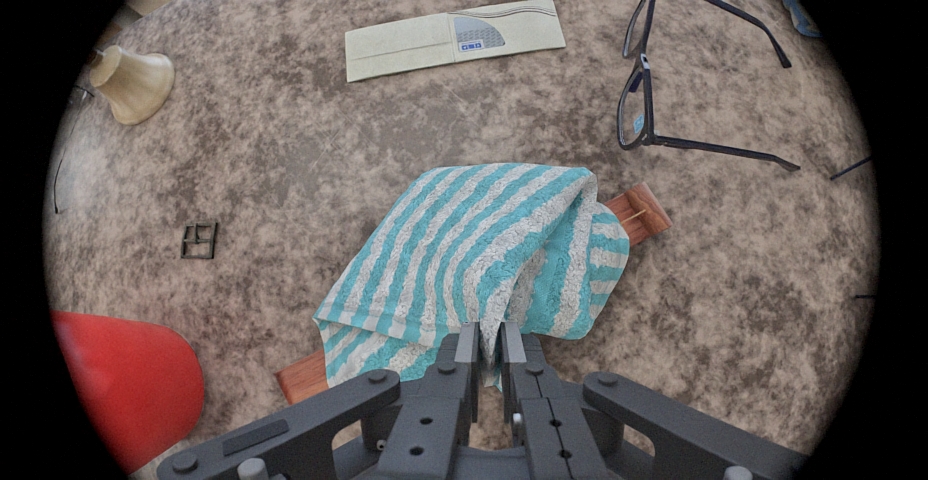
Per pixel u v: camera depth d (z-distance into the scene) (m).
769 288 0.234
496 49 0.279
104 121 0.310
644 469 0.082
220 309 0.266
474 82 0.279
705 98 0.261
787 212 0.241
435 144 0.273
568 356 0.240
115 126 0.307
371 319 0.197
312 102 0.288
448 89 0.279
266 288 0.266
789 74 0.258
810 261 0.234
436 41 0.284
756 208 0.244
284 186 0.278
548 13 0.281
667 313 0.239
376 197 0.270
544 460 0.058
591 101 0.268
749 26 0.268
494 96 0.275
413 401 0.077
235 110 0.294
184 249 0.275
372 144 0.277
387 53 0.287
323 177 0.276
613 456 0.087
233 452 0.065
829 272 0.231
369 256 0.221
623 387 0.088
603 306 0.234
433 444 0.063
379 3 0.300
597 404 0.086
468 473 0.062
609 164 0.259
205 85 0.303
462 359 0.109
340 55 0.294
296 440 0.071
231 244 0.274
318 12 0.304
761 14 0.269
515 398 0.090
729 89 0.260
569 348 0.241
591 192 0.219
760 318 0.232
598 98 0.268
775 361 0.226
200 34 0.314
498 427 0.236
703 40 0.269
